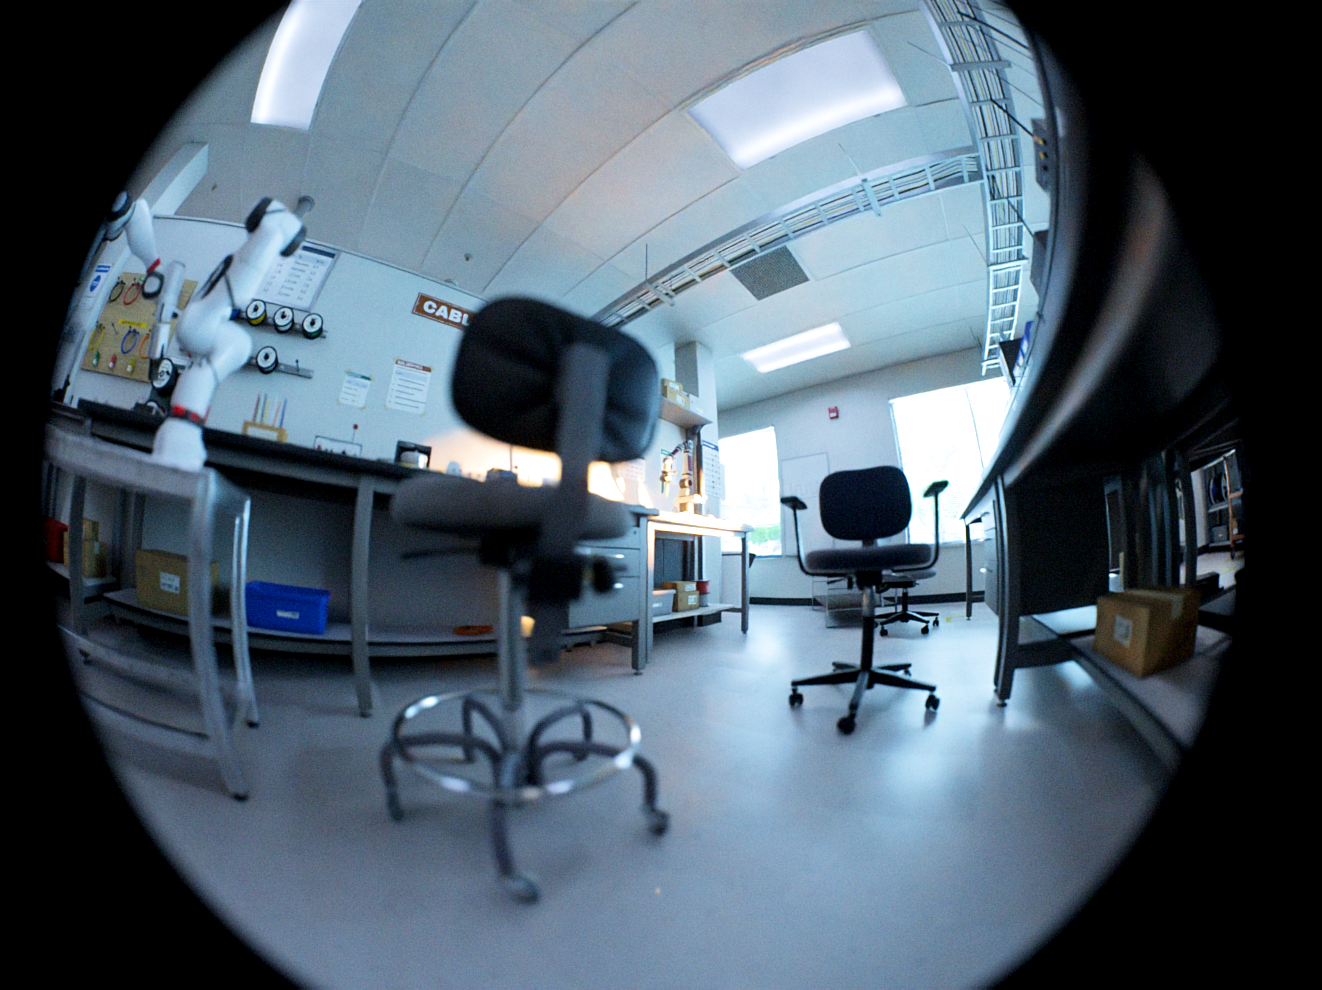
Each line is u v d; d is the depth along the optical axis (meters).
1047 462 0.675
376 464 0.919
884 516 1.302
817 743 0.838
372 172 1.284
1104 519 0.593
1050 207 0.342
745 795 0.634
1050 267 0.520
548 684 1.442
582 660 1.890
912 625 2.216
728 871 0.389
